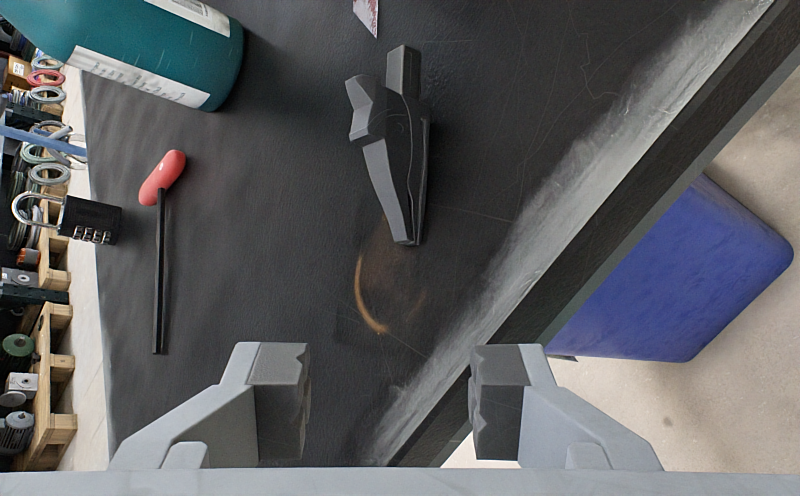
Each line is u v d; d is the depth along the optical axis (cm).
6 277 440.4
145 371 55.3
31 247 483.8
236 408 12.3
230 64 52.7
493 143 28.9
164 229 58.6
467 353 27.4
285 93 46.4
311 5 46.2
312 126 42.2
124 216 70.0
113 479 9.2
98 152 84.8
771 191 108.0
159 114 68.4
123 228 69.3
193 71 51.6
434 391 28.4
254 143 48.6
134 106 76.4
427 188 31.8
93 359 371.0
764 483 9.4
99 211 69.6
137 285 61.8
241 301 44.6
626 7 25.0
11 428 364.5
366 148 31.1
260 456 13.3
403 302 31.3
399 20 37.0
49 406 365.2
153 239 61.3
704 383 109.4
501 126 28.8
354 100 30.8
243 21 55.6
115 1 47.5
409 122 31.2
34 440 365.8
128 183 71.5
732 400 105.7
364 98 30.3
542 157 26.5
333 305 35.9
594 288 33.9
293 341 38.3
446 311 28.9
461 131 30.8
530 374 13.0
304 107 43.7
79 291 426.2
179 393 49.0
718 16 22.0
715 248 90.1
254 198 46.6
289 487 9.0
